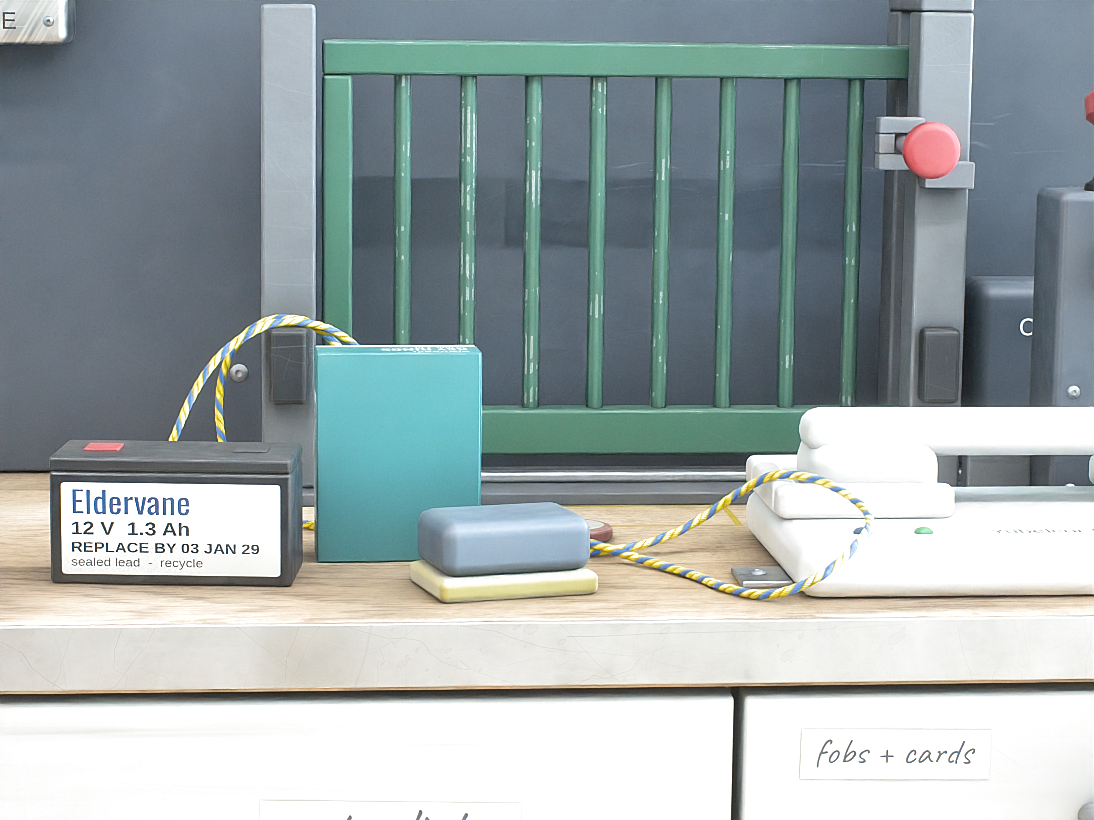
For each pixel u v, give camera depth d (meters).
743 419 1.311
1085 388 1.252
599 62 1.280
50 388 1.350
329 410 1.140
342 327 1.287
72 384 1.351
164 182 1.340
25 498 1.289
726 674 1.060
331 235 1.281
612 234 1.364
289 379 1.248
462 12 1.341
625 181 1.361
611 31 1.349
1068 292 1.245
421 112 1.347
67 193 1.337
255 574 1.101
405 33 1.340
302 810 1.057
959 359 1.277
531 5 1.344
